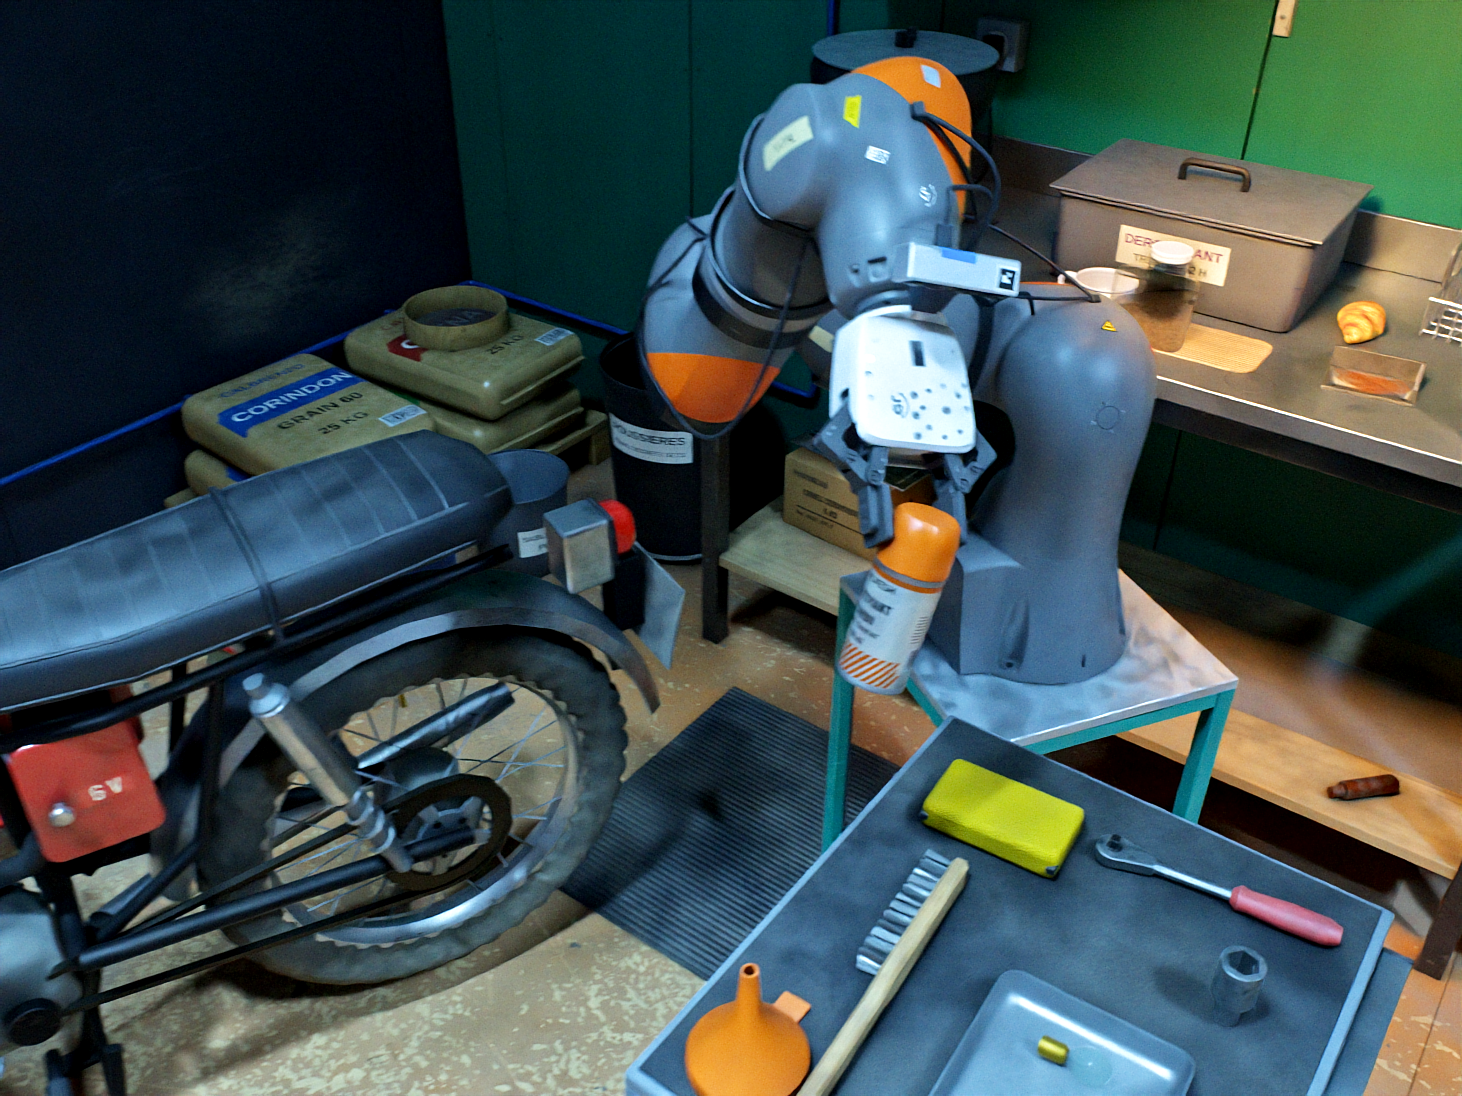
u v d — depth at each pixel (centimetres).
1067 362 139.5
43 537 285.8
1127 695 157.7
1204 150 230.3
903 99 97.4
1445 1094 191.5
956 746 126.0
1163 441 260.1
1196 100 227.4
